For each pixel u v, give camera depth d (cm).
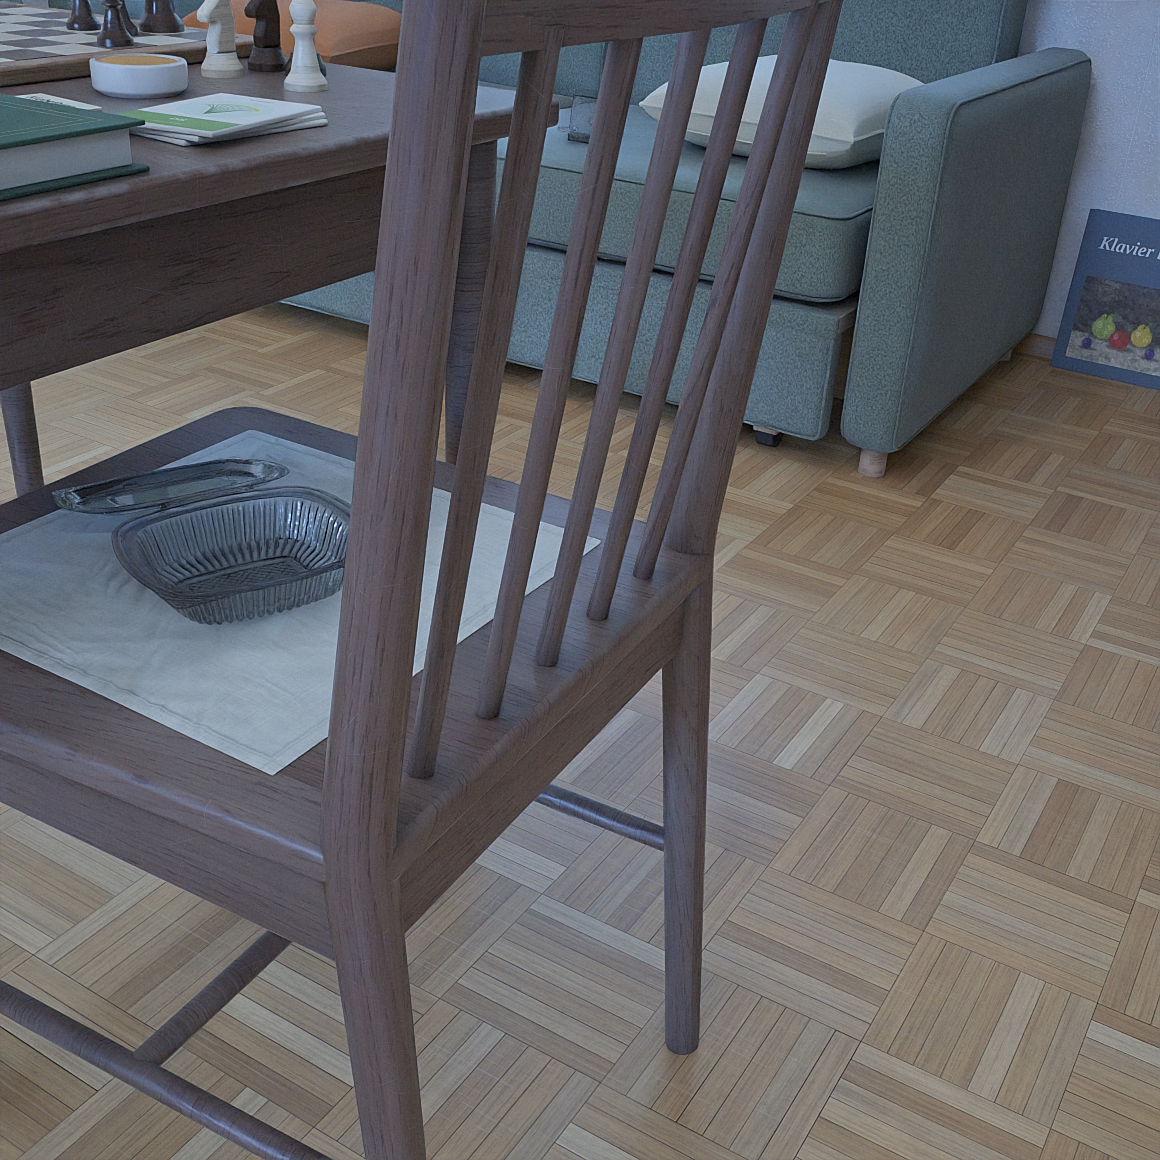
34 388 232.8
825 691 160.3
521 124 48.4
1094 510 210.9
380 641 54.4
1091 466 226.9
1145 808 143.1
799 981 118.2
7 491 196.4
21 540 86.3
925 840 136.5
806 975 118.9
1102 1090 109.1
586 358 231.2
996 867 133.3
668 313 71.0
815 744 150.4
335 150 82.4
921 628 174.9
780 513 203.7
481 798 71.0
